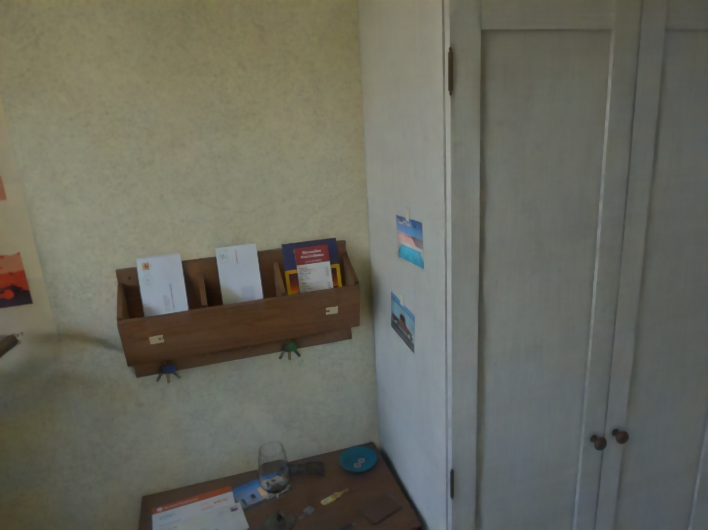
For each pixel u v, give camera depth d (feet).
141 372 4.457
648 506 4.557
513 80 3.121
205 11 3.942
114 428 4.552
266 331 4.380
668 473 4.524
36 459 4.413
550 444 3.988
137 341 4.050
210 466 4.926
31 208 3.924
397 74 3.651
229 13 3.995
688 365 4.241
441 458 3.840
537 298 3.591
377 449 5.457
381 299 4.695
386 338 4.710
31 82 3.718
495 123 3.158
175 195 4.216
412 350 4.105
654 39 3.317
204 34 3.980
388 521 4.320
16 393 4.229
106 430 4.535
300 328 4.474
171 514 4.523
